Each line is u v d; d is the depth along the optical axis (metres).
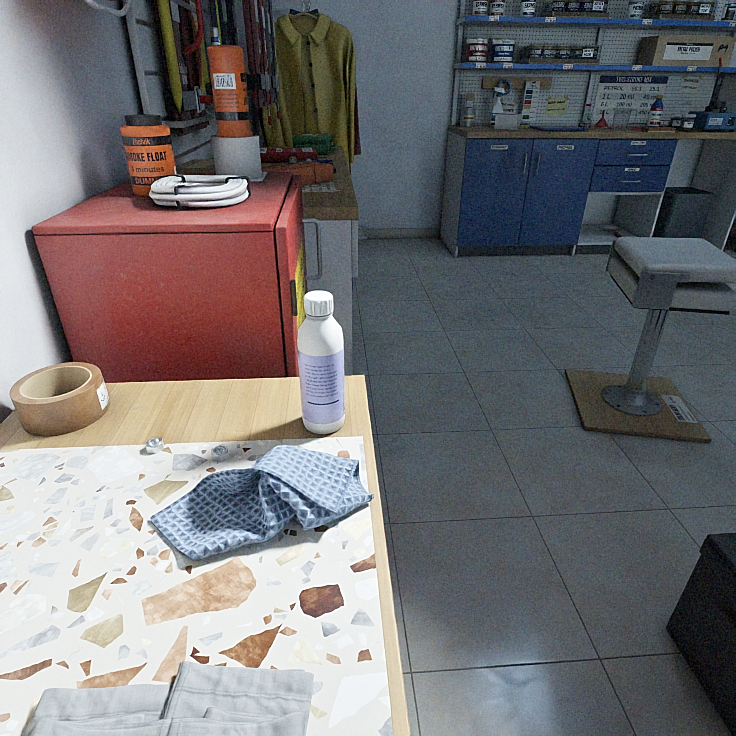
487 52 3.756
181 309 0.799
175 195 0.802
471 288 3.322
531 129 3.669
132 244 0.744
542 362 2.442
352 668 0.373
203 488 0.522
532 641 1.216
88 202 0.867
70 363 0.681
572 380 2.254
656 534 1.508
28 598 0.421
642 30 3.754
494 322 2.850
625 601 1.311
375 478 0.555
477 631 1.238
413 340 2.644
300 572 0.446
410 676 1.143
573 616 1.274
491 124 3.824
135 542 0.474
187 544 0.466
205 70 1.505
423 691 1.114
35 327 0.748
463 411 2.074
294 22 2.429
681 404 2.087
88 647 0.385
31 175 0.748
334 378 0.587
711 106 3.657
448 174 4.026
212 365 0.852
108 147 1.013
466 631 1.238
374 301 3.116
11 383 0.688
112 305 0.788
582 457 1.820
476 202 3.687
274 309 0.810
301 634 0.396
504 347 2.579
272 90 2.117
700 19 3.525
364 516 0.505
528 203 3.717
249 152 1.036
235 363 0.853
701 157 4.206
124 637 0.393
